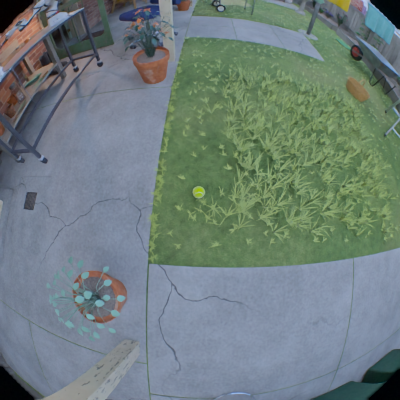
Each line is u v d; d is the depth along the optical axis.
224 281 0.994
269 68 1.594
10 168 1.201
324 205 1.068
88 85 1.495
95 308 0.740
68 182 1.159
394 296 0.887
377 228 1.090
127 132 1.286
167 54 1.240
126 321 0.901
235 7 2.426
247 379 0.783
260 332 0.895
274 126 1.330
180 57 1.612
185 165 1.207
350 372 0.691
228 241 1.065
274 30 2.026
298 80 1.559
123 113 1.348
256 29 1.976
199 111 1.330
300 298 0.955
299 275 1.001
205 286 0.984
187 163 1.212
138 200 1.129
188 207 1.123
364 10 0.892
